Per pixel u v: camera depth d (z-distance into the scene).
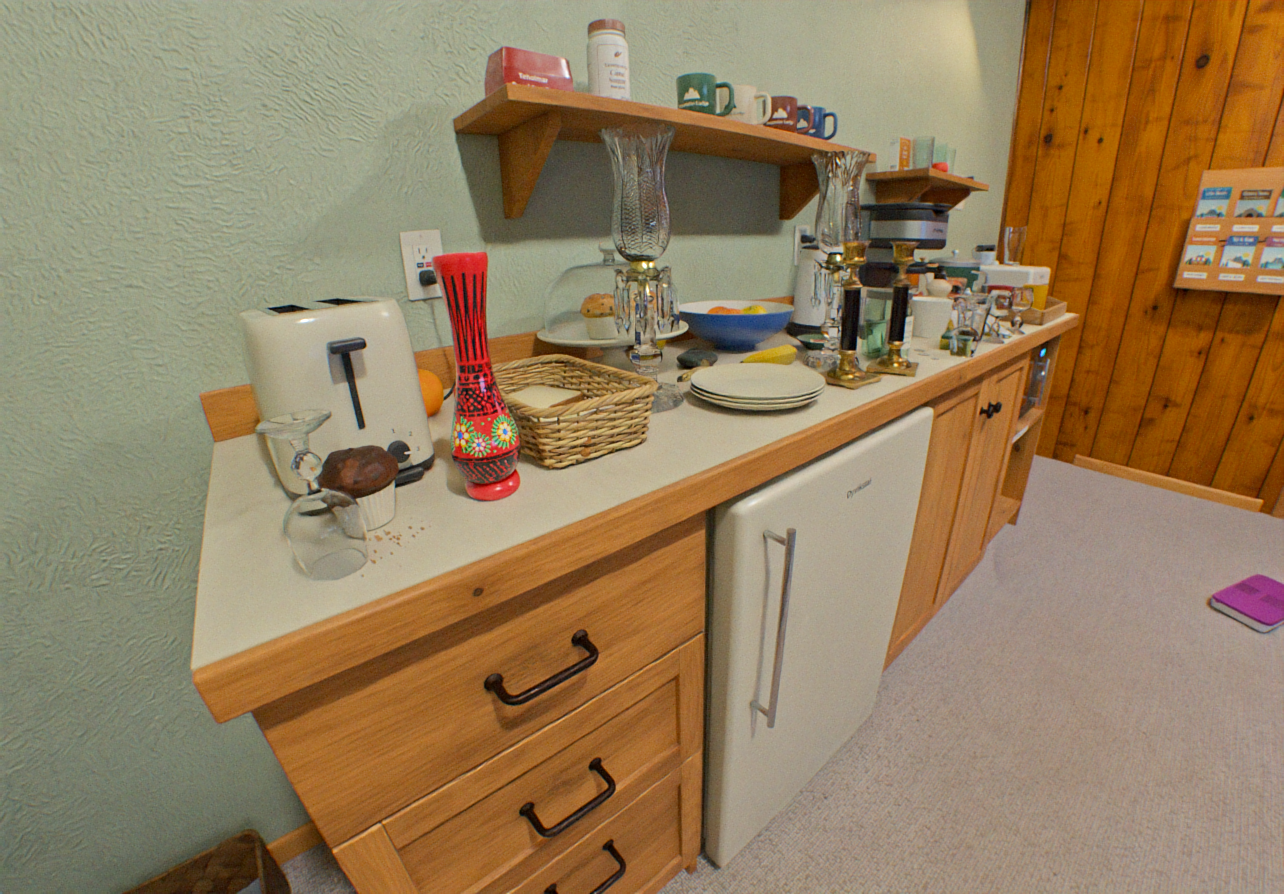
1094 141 2.133
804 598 0.756
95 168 0.543
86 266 0.562
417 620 0.368
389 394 0.509
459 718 0.444
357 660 0.344
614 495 0.502
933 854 0.912
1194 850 0.849
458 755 0.453
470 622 0.427
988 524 1.588
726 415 0.714
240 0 0.584
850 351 0.834
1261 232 1.752
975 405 1.179
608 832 0.650
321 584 0.371
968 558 1.554
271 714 0.334
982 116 2.101
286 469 0.479
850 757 1.138
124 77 0.535
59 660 0.632
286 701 0.339
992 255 1.997
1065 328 1.571
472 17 0.772
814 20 1.274
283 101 0.648
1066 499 2.233
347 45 0.676
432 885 0.484
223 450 0.660
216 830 0.829
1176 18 1.791
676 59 1.042
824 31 1.310
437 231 0.837
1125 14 1.906
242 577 0.378
